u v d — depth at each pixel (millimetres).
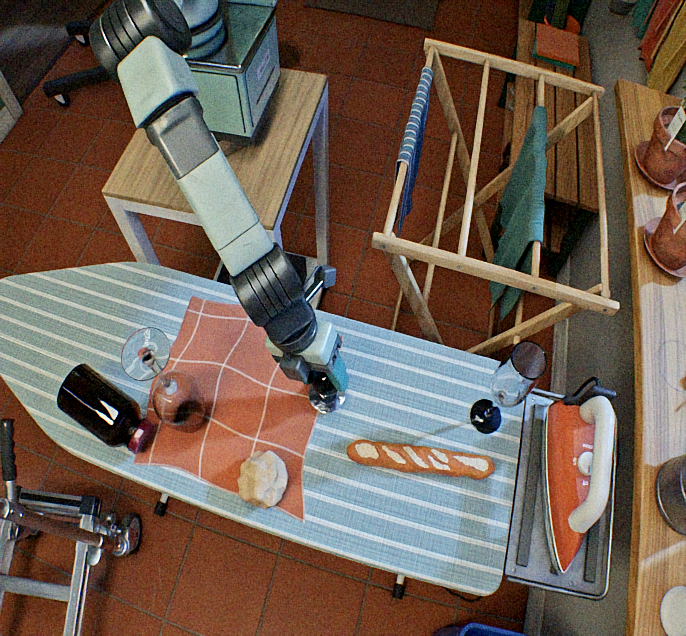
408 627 1443
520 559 733
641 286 874
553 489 744
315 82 1185
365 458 775
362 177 2236
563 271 1945
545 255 1942
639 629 616
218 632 1424
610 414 688
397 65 2614
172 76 508
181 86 516
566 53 1936
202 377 852
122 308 910
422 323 1147
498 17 2887
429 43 1205
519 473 801
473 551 733
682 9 1091
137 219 1140
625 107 1107
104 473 1632
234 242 556
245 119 949
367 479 782
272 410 828
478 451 803
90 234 2082
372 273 2009
